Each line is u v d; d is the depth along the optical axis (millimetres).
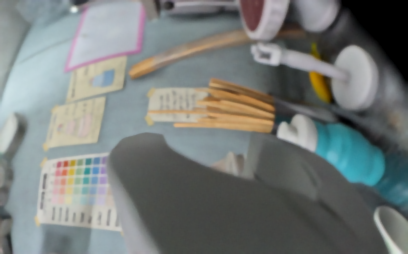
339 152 110
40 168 761
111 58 555
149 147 59
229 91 219
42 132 743
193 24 379
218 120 275
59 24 645
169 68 473
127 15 475
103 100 595
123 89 560
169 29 427
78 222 697
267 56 138
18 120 759
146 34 472
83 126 647
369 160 81
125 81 551
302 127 134
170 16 404
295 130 146
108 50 551
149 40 474
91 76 605
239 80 379
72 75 645
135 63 521
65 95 672
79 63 619
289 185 51
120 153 62
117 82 560
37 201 783
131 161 53
